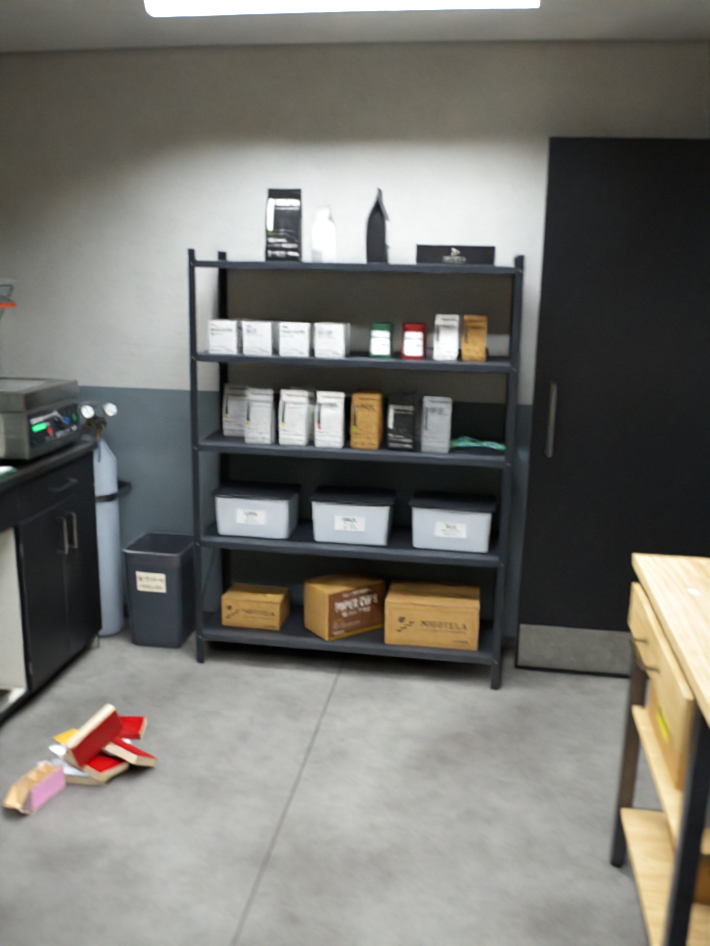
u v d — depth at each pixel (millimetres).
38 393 2972
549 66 3095
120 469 3707
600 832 2417
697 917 1834
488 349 3198
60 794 2537
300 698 3159
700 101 3043
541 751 2834
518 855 2315
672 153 2918
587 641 3350
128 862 2251
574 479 3219
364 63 3191
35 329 3626
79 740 2525
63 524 3144
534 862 2288
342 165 3285
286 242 3122
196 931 2017
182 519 3714
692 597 1828
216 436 3378
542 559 3306
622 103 3085
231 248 3422
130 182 3425
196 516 3284
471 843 2363
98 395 3647
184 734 2892
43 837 2339
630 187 2964
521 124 3154
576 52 3071
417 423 3359
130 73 3329
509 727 2984
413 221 3291
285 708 3084
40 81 3390
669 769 1849
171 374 3577
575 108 3113
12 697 2909
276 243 3127
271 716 3026
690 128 3068
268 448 3184
